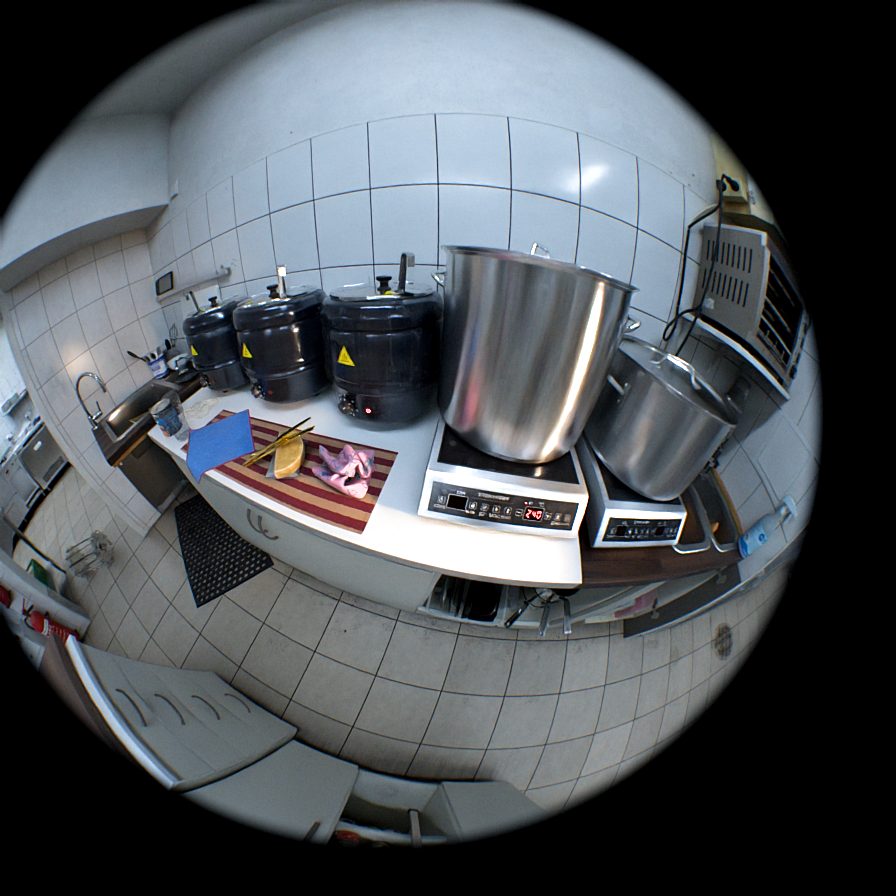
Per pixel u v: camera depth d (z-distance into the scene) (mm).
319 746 341
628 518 326
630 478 354
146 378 1116
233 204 613
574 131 205
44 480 913
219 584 973
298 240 674
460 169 417
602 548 363
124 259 694
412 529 435
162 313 1119
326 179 517
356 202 554
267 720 358
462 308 348
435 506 417
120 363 900
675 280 312
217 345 697
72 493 1143
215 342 689
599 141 187
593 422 471
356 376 535
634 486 347
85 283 497
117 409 883
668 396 250
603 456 425
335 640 822
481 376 367
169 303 1054
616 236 355
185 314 1016
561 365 283
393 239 604
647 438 307
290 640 796
